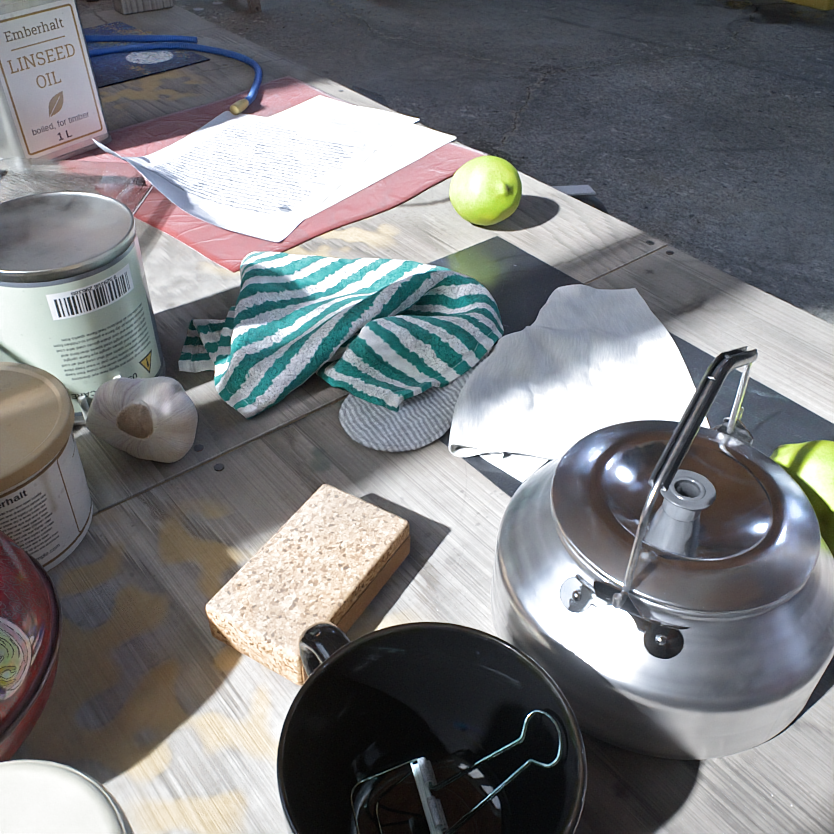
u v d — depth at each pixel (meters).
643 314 0.719
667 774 0.412
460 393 0.601
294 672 0.434
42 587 0.402
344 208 0.856
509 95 3.961
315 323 0.650
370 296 0.648
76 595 0.485
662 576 0.384
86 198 0.597
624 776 0.410
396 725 0.401
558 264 0.785
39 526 0.476
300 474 0.565
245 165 0.929
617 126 3.698
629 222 3.011
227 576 0.498
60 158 0.925
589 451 0.447
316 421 0.607
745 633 0.385
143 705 0.433
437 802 0.361
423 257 0.789
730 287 0.760
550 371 0.645
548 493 0.448
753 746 0.415
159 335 0.684
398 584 0.496
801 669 0.393
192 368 0.643
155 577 0.496
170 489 0.552
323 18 4.846
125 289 0.563
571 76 4.184
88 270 0.533
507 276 0.763
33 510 0.467
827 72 4.318
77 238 0.553
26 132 0.886
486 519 0.538
